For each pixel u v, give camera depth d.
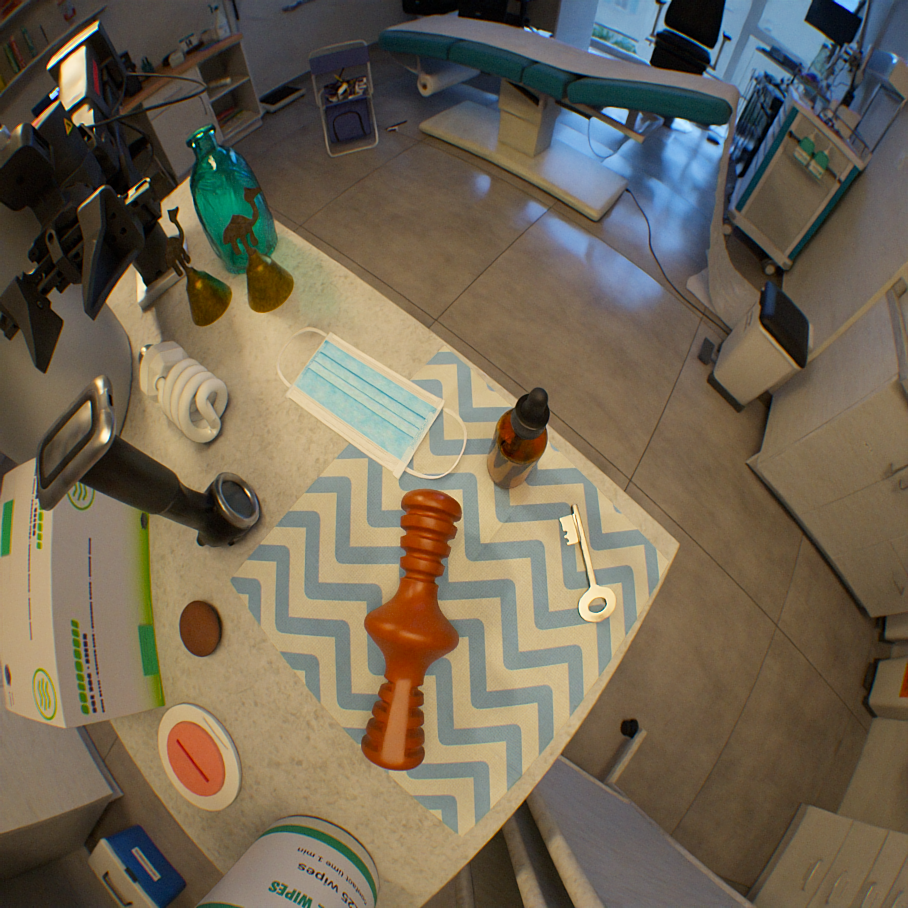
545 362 1.403
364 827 0.220
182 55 1.220
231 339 0.359
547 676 0.266
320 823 0.212
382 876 0.204
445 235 1.612
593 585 0.284
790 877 0.504
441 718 0.255
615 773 0.856
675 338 1.475
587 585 0.290
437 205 1.686
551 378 1.381
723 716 0.974
